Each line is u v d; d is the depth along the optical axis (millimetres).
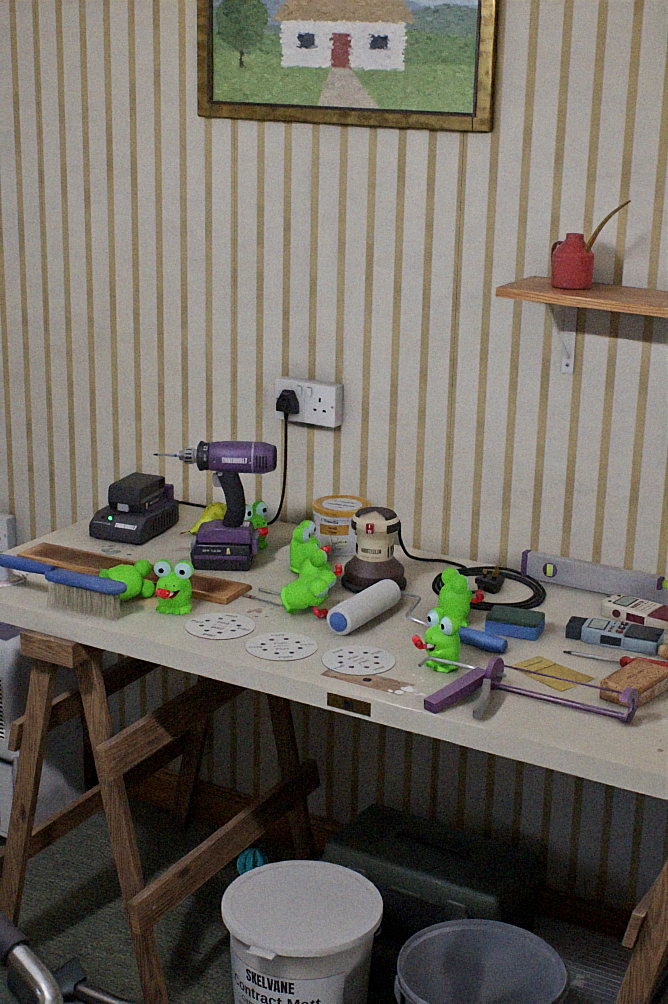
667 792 2157
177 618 2684
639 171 2688
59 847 3455
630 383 2794
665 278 2712
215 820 3565
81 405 3477
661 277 2715
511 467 2960
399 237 2960
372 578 2802
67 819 3107
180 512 3274
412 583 2881
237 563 2917
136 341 3350
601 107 2694
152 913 2814
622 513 2866
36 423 3560
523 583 2890
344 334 3077
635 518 2855
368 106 2912
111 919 3181
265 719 3432
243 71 3032
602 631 2596
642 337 2761
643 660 2463
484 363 2934
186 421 3335
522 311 2867
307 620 2688
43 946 3082
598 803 3048
